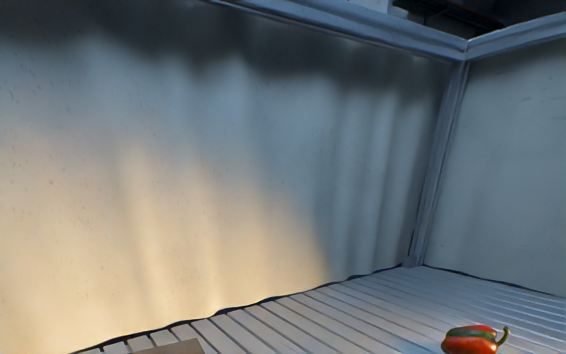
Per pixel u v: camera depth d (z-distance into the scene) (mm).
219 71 580
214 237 731
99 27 467
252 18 574
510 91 820
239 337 684
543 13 3022
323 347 636
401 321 735
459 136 940
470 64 867
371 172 901
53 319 600
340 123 780
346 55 713
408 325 715
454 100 881
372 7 1350
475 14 3030
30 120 477
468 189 973
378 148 870
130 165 560
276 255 838
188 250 690
